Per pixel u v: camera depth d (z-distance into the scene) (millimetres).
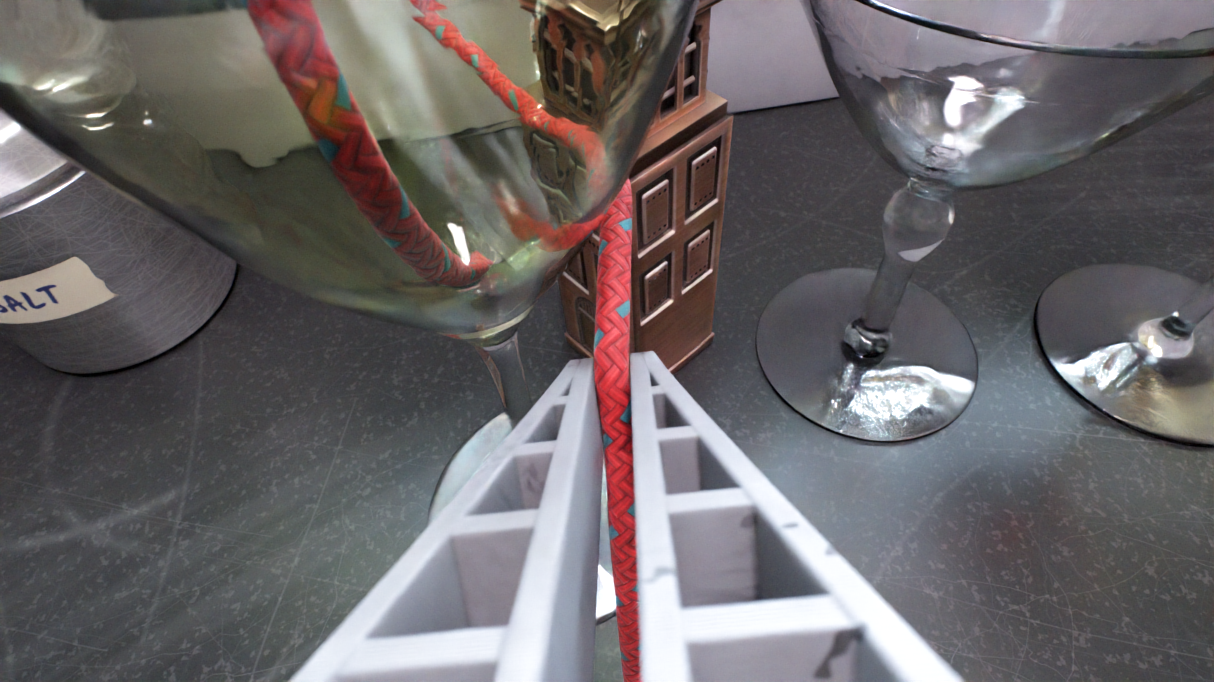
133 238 231
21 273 214
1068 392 229
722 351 248
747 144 319
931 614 189
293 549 212
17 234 205
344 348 259
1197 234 268
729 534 55
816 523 207
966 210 284
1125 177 290
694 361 246
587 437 80
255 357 259
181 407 247
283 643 195
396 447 232
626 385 98
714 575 56
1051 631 184
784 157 311
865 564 198
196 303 262
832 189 296
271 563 210
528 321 262
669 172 169
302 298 276
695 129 165
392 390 246
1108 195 284
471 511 59
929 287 260
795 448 222
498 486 65
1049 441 218
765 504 53
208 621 200
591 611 64
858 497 211
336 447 233
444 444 231
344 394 246
